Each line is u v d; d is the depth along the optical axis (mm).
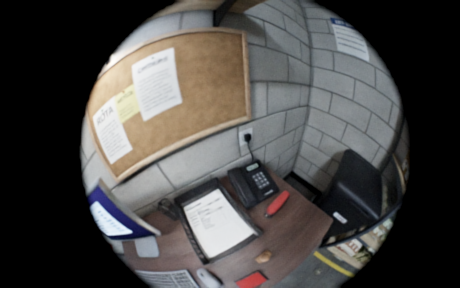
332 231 461
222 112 406
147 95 195
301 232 319
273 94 537
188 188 493
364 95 331
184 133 350
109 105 91
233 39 244
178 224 357
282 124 728
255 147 665
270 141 745
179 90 262
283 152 960
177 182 435
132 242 155
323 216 348
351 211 307
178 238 299
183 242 289
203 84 302
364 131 453
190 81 268
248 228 364
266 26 253
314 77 645
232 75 343
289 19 235
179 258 217
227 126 445
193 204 451
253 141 627
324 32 241
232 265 233
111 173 157
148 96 199
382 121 250
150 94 201
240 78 368
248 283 155
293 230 335
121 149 187
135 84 143
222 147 512
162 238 273
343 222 362
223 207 445
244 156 644
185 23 107
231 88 373
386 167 266
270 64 416
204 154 467
